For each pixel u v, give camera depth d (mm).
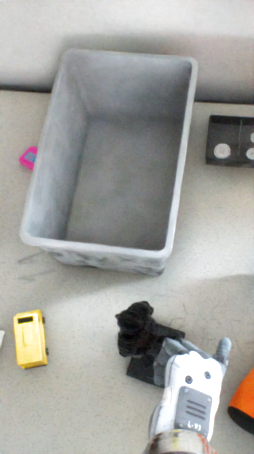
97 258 850
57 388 867
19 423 855
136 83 926
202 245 922
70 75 914
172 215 782
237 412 765
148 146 988
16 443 846
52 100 864
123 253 770
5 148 1018
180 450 497
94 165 986
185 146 816
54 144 874
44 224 861
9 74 1056
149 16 871
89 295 912
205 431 534
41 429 849
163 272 913
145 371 846
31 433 849
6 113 1043
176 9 851
